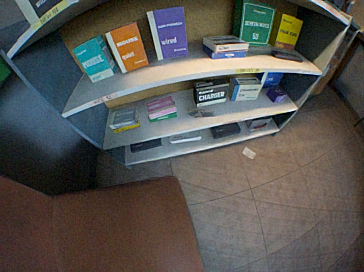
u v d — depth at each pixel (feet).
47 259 0.519
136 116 1.782
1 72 0.448
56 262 0.589
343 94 2.702
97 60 0.995
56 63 0.905
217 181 2.344
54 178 1.551
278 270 1.173
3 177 0.465
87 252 0.687
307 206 1.672
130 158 2.468
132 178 2.592
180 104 1.984
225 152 2.615
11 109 0.836
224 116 1.764
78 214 0.862
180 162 2.644
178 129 1.751
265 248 1.523
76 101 1.078
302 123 2.653
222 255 1.633
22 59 0.456
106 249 0.687
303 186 1.909
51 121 1.685
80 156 2.378
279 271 1.152
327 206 1.471
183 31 0.951
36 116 1.339
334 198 1.476
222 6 0.974
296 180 2.017
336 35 0.444
